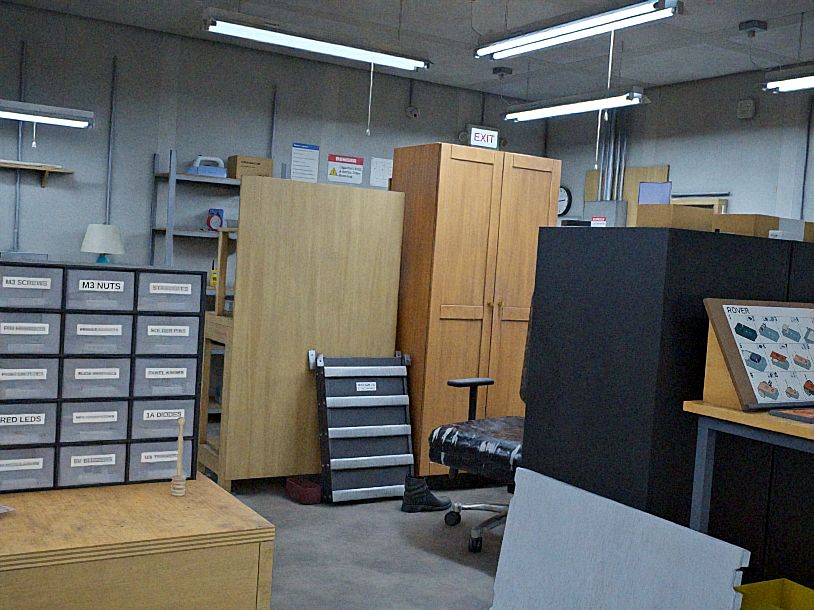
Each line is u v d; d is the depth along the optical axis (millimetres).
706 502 2578
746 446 2856
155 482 1338
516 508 3056
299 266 4477
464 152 4625
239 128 6482
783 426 2315
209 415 6471
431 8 5130
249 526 1160
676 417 2678
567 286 2957
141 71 6095
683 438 2702
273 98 6597
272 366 4446
